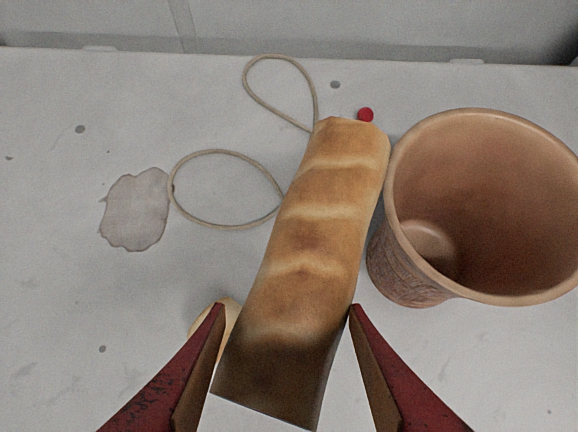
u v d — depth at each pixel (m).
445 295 0.295
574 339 0.389
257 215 0.434
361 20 0.641
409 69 0.509
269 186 0.447
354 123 0.197
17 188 0.443
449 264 0.400
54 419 0.359
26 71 0.503
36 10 0.648
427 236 0.411
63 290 0.402
